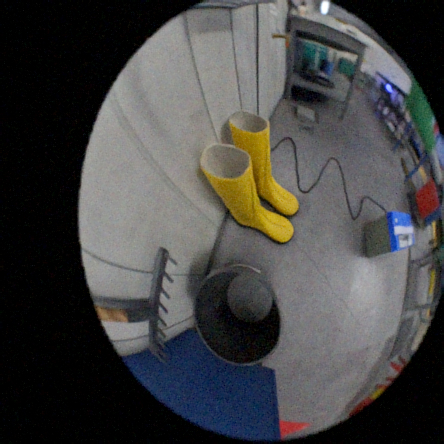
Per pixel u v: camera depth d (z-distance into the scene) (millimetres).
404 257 464
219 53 155
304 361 355
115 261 71
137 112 67
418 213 447
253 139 306
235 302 466
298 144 754
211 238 472
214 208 446
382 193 643
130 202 111
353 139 821
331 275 497
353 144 795
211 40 101
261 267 521
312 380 292
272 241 557
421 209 398
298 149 738
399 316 302
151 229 175
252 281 497
